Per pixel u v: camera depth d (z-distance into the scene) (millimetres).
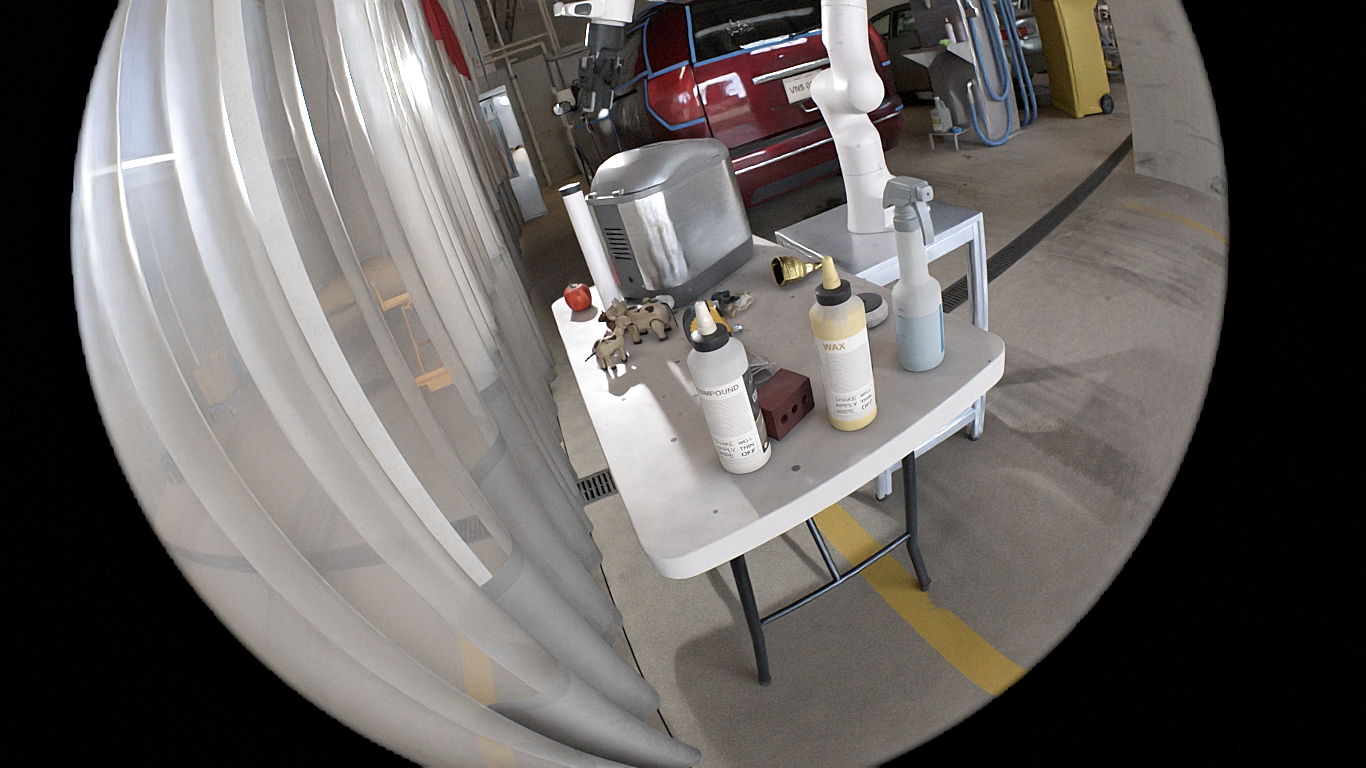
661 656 918
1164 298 1126
